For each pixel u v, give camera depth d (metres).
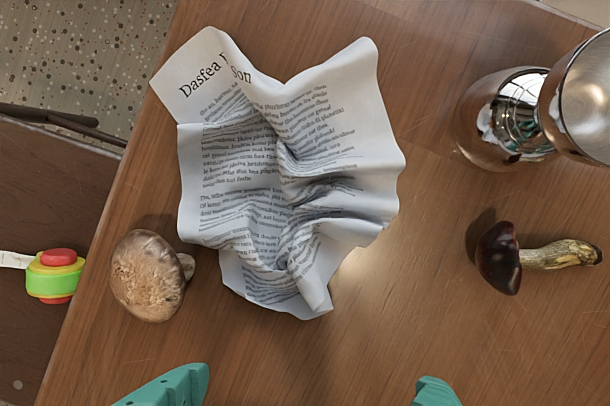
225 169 0.201
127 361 0.226
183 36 0.204
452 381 0.215
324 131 0.202
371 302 0.213
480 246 0.187
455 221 0.206
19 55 0.969
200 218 0.204
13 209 0.527
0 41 0.968
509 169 0.183
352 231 0.188
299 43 0.201
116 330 0.224
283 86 0.182
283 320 0.218
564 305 0.207
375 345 0.216
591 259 0.190
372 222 0.199
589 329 0.208
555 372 0.211
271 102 0.181
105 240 0.219
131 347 0.225
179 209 0.207
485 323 0.211
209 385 0.224
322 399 0.221
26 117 0.712
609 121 0.141
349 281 0.213
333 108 0.201
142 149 0.212
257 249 0.203
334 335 0.217
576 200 0.201
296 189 0.197
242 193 0.205
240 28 0.202
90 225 0.523
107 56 0.956
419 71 0.199
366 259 0.211
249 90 0.183
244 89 0.187
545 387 0.213
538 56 0.195
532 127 0.159
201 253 0.216
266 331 0.219
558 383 0.212
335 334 0.217
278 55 0.202
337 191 0.193
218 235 0.192
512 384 0.214
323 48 0.201
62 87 0.971
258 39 0.202
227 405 0.225
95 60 0.959
